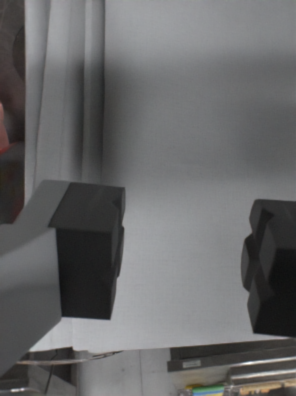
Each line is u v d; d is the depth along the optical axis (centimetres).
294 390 159.9
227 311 13.9
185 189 14.4
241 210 14.9
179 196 14.3
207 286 14.0
